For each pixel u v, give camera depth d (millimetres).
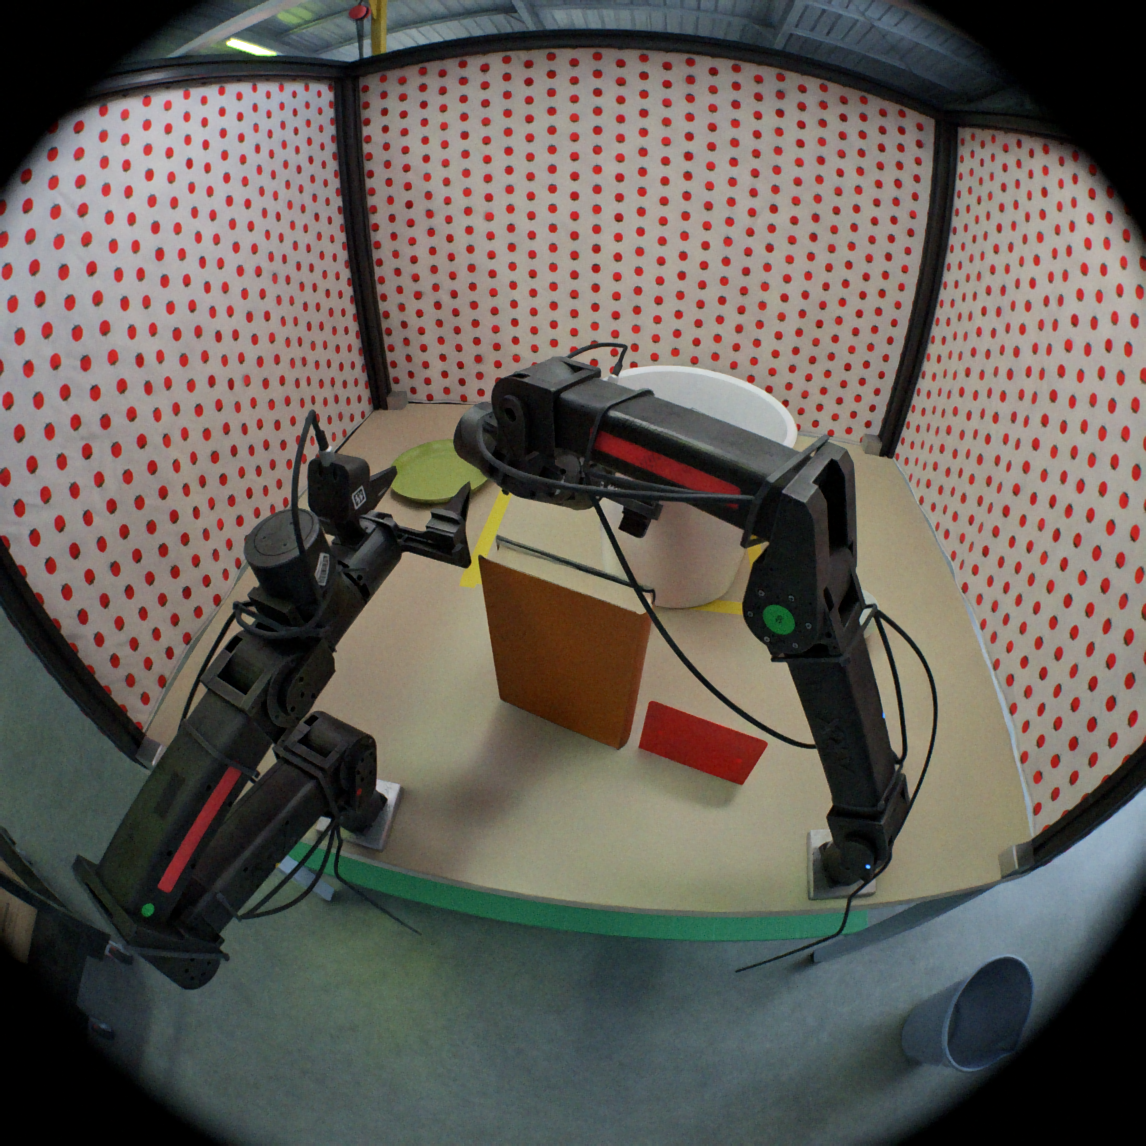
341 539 426
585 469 399
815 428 1150
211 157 509
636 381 766
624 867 508
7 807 995
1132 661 333
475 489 954
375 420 1211
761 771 583
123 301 459
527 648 563
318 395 1011
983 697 624
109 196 356
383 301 1100
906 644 710
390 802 547
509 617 543
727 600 786
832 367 1039
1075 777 398
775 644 347
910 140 632
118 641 552
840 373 1042
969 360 741
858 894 445
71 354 403
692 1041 822
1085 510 452
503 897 919
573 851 523
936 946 875
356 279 1019
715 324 1030
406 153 849
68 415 426
